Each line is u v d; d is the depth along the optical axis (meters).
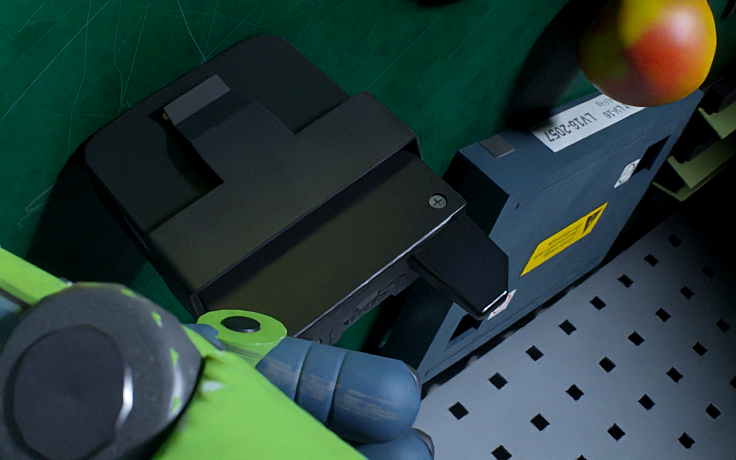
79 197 0.243
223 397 0.075
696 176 0.660
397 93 0.327
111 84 0.223
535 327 0.620
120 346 0.077
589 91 0.464
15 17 0.187
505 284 0.209
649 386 0.606
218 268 0.201
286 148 0.219
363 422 0.136
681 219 0.737
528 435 0.557
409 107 0.340
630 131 0.451
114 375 0.075
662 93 0.363
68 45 0.204
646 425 0.582
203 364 0.081
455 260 0.212
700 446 0.579
